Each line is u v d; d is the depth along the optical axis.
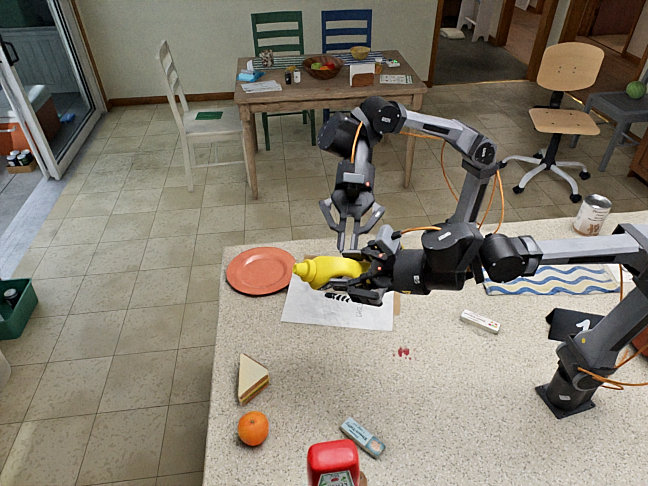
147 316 2.384
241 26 4.259
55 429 1.903
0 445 1.852
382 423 0.935
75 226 3.006
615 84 4.854
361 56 3.212
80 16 4.004
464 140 0.956
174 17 4.144
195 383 2.066
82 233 2.946
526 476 0.850
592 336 0.856
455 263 0.664
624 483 0.838
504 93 4.699
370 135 0.859
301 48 3.743
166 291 2.525
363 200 0.862
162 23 4.163
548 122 3.040
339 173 0.863
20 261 2.739
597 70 3.036
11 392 2.042
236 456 0.886
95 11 4.039
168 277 2.613
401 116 0.849
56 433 1.889
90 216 3.092
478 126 4.102
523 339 1.098
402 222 2.994
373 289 0.771
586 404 0.958
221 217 3.064
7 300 2.353
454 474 0.855
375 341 1.099
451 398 0.978
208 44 4.323
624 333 0.801
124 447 1.839
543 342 1.090
